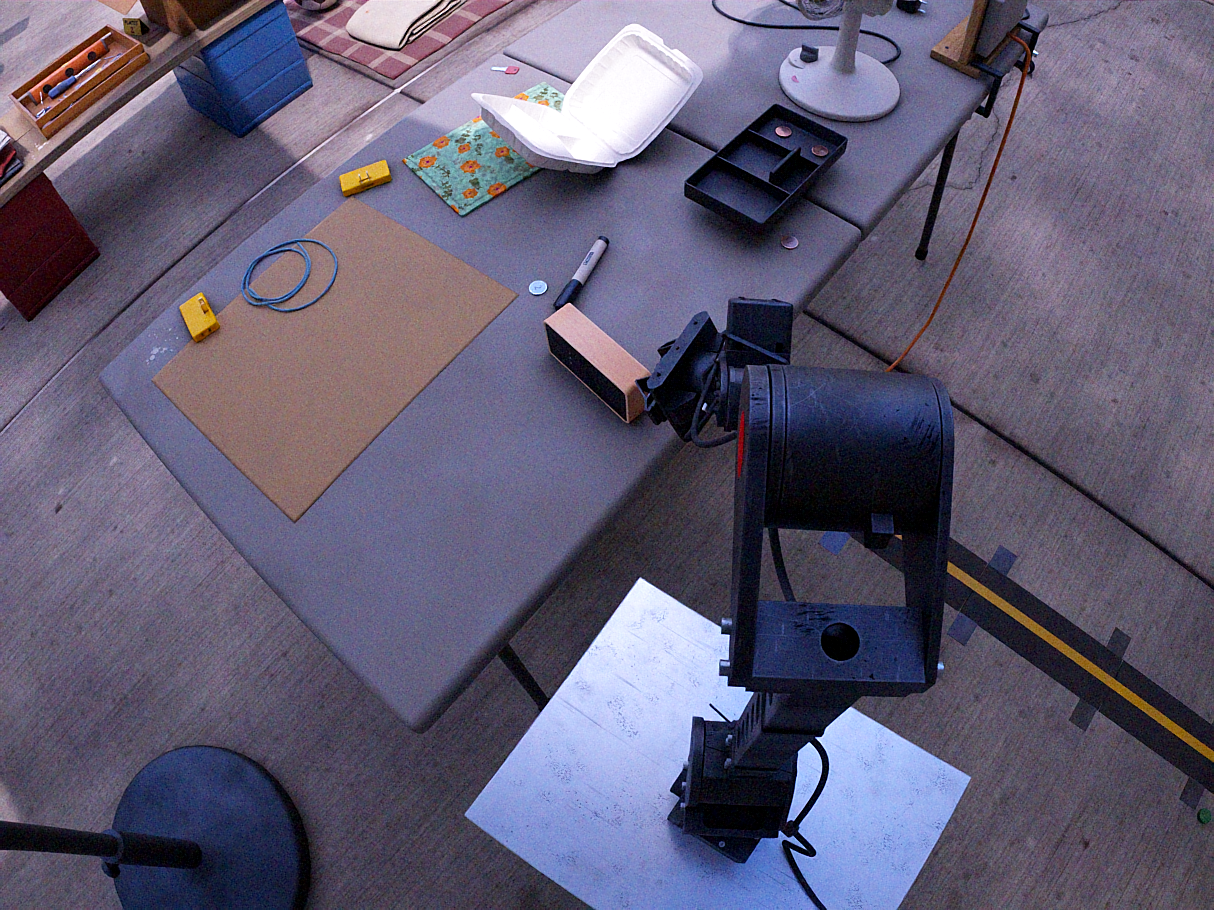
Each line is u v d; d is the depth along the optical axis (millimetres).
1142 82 2465
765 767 537
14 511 1781
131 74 1991
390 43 2557
